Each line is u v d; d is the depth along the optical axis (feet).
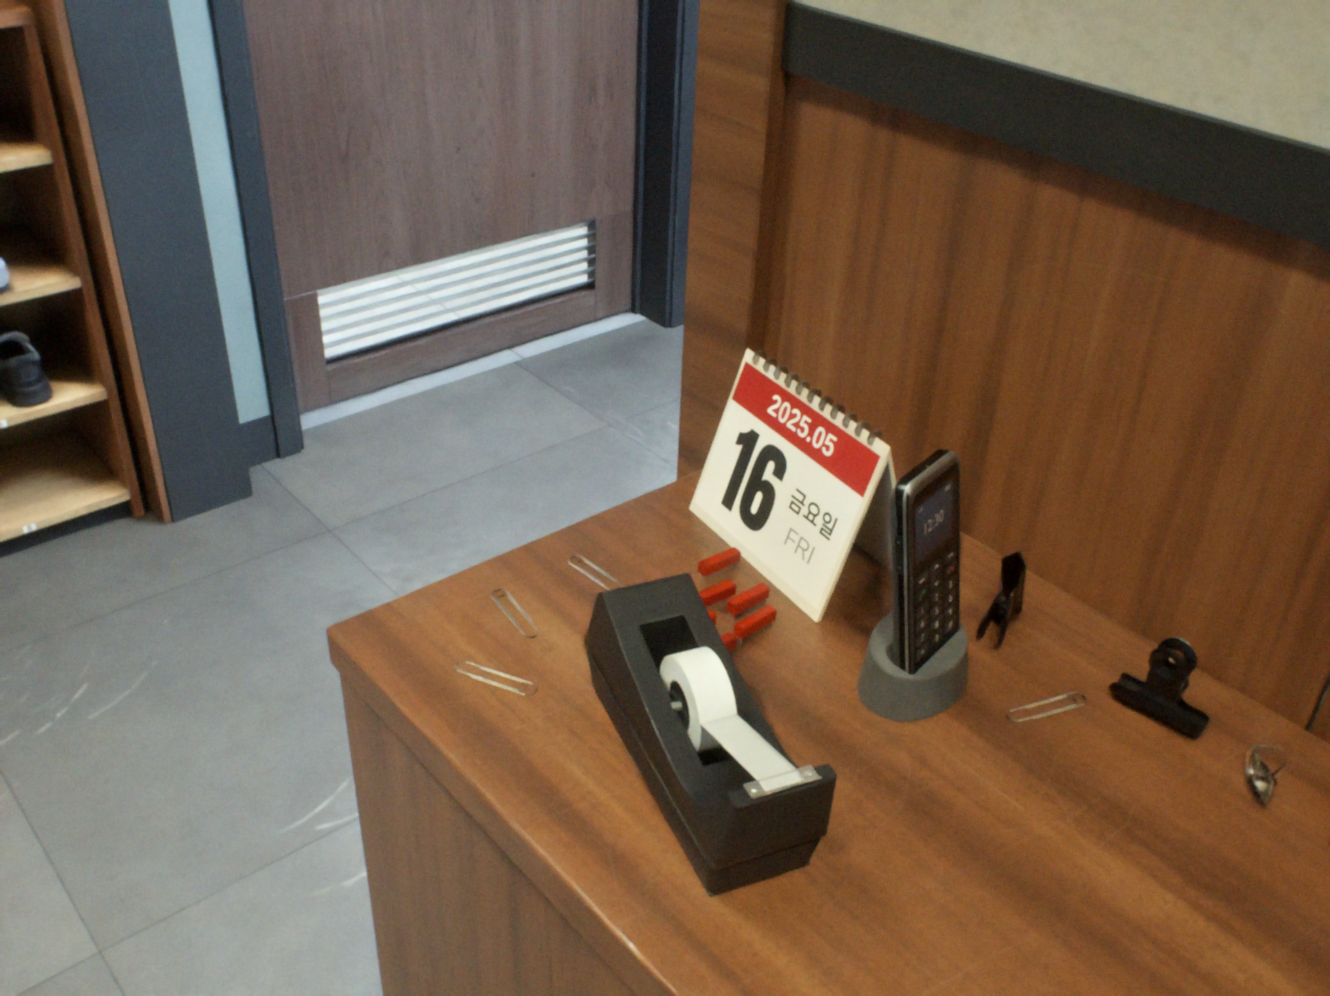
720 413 3.141
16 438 8.044
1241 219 2.004
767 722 2.200
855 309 2.752
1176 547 2.327
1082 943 1.839
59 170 6.606
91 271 7.334
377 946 2.870
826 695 2.264
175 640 6.847
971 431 2.613
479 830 2.140
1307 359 2.024
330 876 5.569
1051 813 2.048
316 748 6.213
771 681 2.290
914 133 2.474
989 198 2.389
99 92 6.390
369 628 2.373
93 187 6.581
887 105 2.502
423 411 9.008
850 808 2.041
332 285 8.565
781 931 1.838
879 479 2.327
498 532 7.799
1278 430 2.101
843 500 2.384
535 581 2.512
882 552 2.566
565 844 1.958
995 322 2.474
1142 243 2.178
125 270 6.875
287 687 6.570
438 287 9.161
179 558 7.460
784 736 2.173
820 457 2.434
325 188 8.216
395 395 9.187
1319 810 2.075
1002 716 2.235
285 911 5.406
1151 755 2.167
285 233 8.175
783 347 2.971
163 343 7.200
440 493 8.137
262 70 7.610
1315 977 1.805
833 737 2.175
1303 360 2.030
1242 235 2.039
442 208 8.858
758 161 2.746
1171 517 2.314
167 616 7.012
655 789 2.014
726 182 2.847
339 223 8.393
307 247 8.320
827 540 2.414
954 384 2.607
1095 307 2.291
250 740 6.242
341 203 8.338
